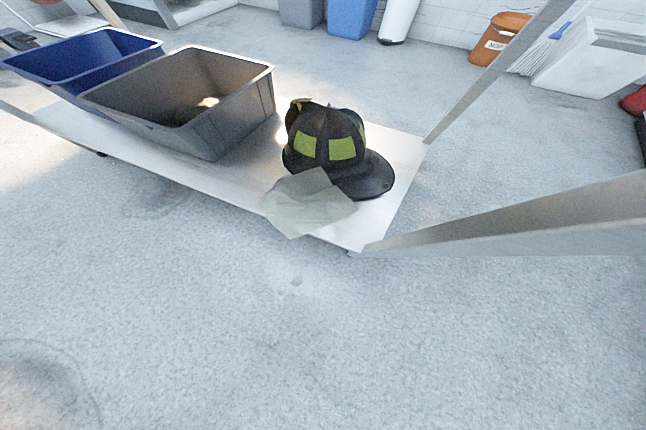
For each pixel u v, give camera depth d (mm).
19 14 1354
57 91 548
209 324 571
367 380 521
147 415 475
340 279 645
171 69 571
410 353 553
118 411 477
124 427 464
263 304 601
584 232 78
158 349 539
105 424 466
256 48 1404
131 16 1527
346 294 623
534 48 1178
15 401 480
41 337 544
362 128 433
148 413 477
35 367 512
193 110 593
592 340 582
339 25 1459
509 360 552
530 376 536
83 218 722
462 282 652
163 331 560
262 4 1762
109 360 524
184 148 520
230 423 473
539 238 95
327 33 1552
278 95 1134
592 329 597
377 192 502
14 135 914
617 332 595
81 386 497
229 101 477
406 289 636
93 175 817
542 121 1093
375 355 548
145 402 487
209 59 600
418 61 1386
